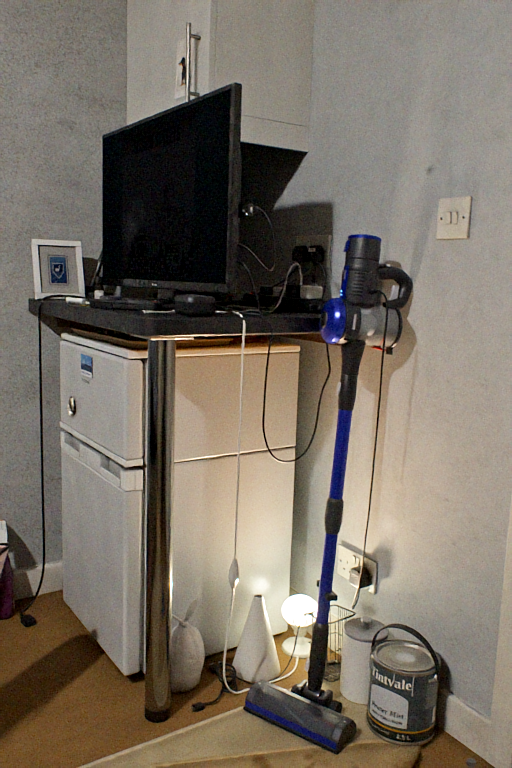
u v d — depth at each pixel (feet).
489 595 4.853
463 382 4.927
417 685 4.928
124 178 6.228
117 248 6.450
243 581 6.074
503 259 4.589
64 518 6.590
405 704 4.943
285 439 6.092
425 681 4.943
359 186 5.691
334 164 5.932
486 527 4.838
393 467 5.564
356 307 5.041
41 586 7.165
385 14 5.333
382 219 5.495
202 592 5.849
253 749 4.912
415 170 5.178
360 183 5.679
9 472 6.848
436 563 5.245
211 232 5.011
